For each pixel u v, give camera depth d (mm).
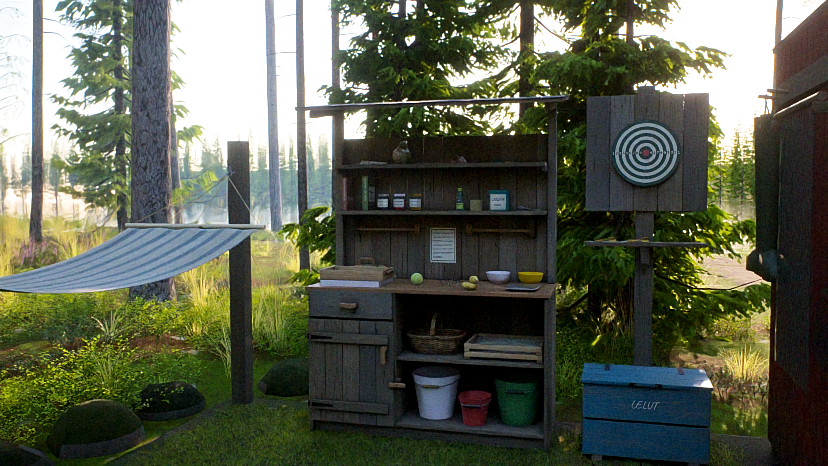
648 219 3768
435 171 4131
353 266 4102
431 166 3961
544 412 3592
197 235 3849
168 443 3742
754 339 5938
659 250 5027
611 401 3464
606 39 6050
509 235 4040
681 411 3382
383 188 4219
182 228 3974
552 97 3477
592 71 5284
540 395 3780
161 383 4429
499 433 3659
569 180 5408
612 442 3474
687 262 5418
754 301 4930
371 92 7087
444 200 4127
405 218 4194
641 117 3729
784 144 3225
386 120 6734
